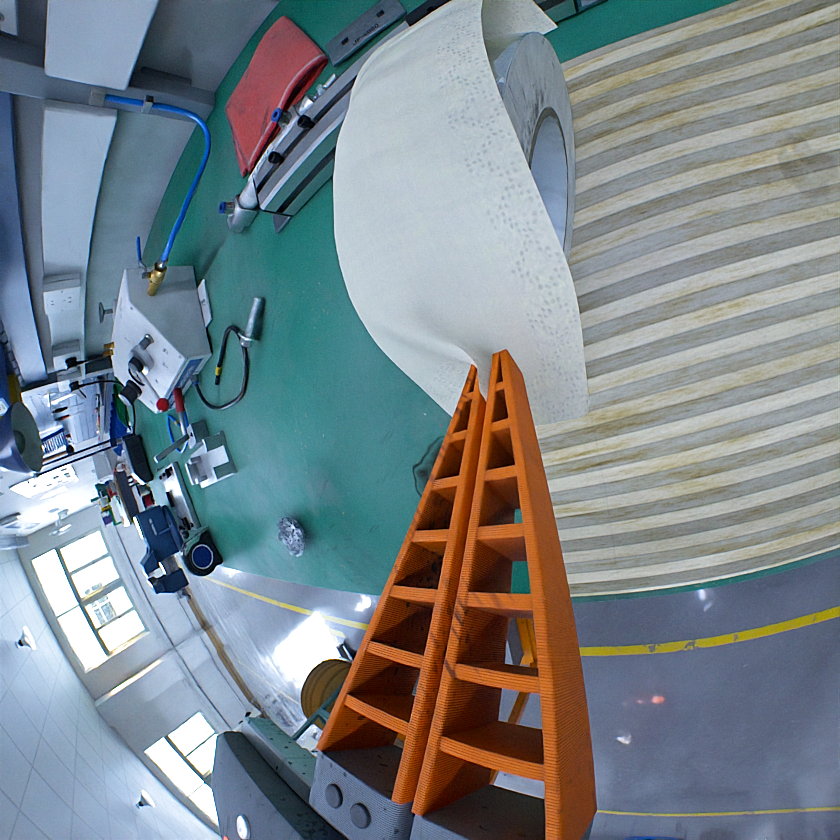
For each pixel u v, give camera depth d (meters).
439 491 0.067
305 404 0.314
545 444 0.202
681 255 0.131
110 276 0.527
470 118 0.054
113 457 1.871
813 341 0.099
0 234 0.193
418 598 0.054
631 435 0.173
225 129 0.283
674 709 0.958
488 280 0.071
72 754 1.481
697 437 0.152
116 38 0.109
